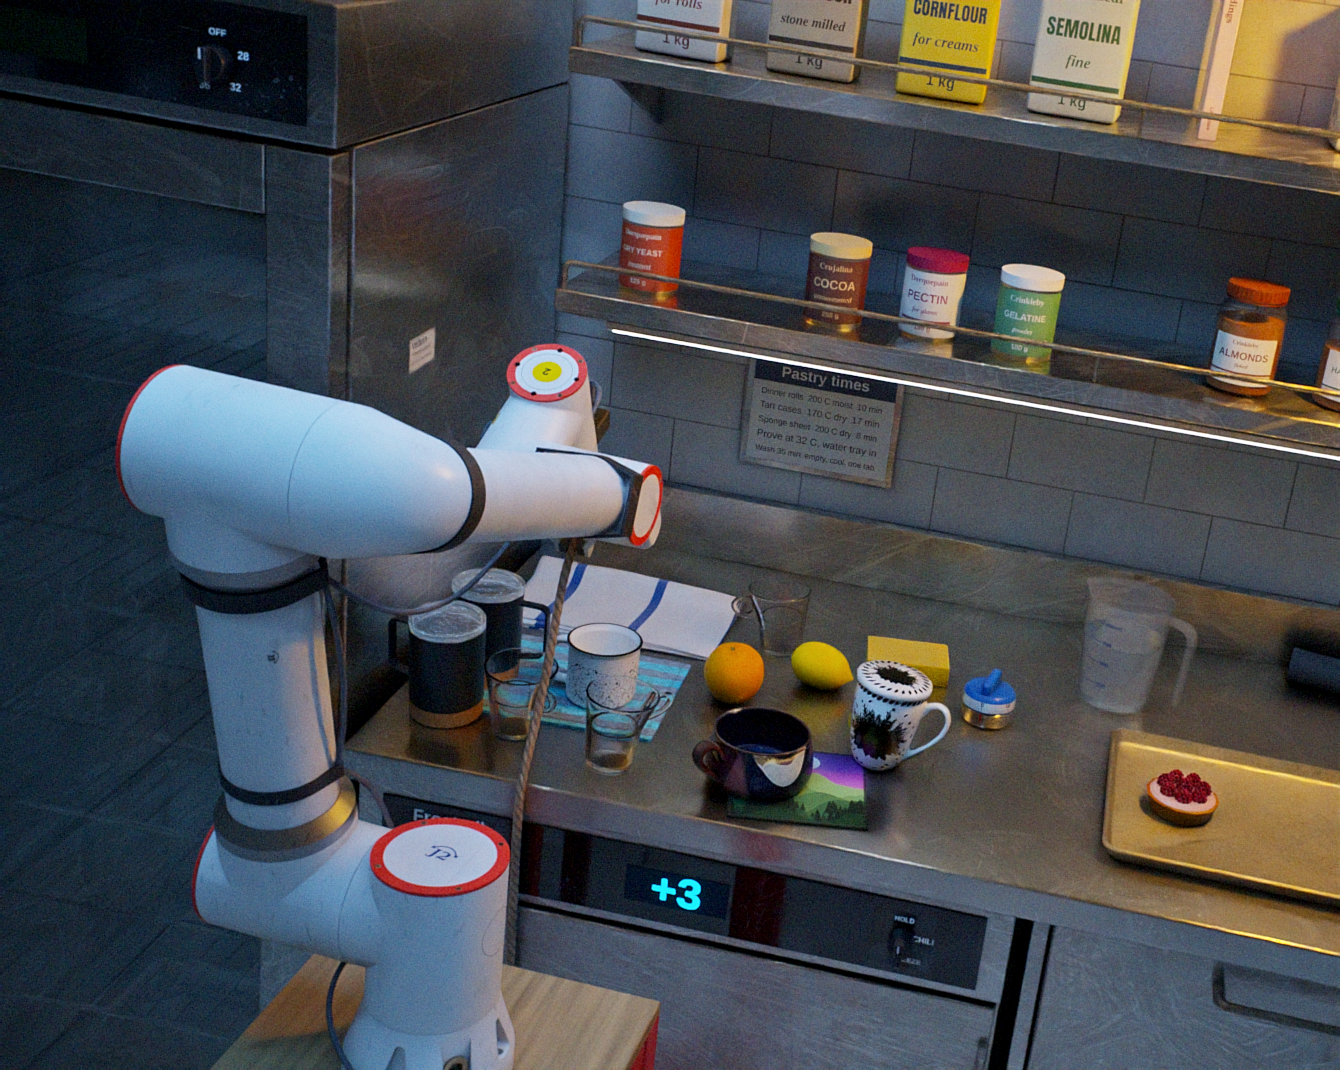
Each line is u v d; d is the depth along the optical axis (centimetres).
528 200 226.7
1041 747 213.9
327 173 171.4
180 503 126.5
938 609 249.2
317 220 173.2
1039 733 217.3
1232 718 228.7
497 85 209.1
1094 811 200.9
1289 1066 189.1
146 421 125.6
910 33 205.8
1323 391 206.8
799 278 241.6
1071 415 241.6
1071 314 236.8
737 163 237.7
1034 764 209.6
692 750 201.8
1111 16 202.4
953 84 207.3
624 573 240.5
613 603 235.3
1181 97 225.0
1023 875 186.1
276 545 129.2
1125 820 199.4
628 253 220.1
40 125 174.8
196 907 149.1
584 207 243.5
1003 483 246.6
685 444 252.9
